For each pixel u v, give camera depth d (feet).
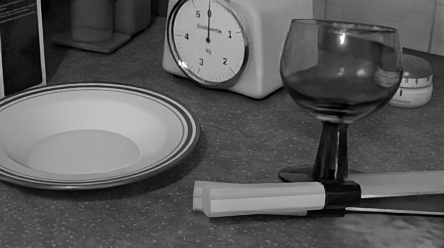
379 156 2.692
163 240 2.200
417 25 3.379
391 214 2.361
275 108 3.012
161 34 3.709
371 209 2.309
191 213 2.331
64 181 2.239
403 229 2.288
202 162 2.612
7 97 2.723
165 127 2.603
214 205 2.102
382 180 2.406
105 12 3.597
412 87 3.015
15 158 2.448
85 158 2.551
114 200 2.379
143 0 3.625
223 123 2.879
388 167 2.624
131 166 2.355
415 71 3.005
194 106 3.002
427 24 3.355
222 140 2.759
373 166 2.627
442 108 3.071
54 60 3.376
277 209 2.164
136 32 3.640
